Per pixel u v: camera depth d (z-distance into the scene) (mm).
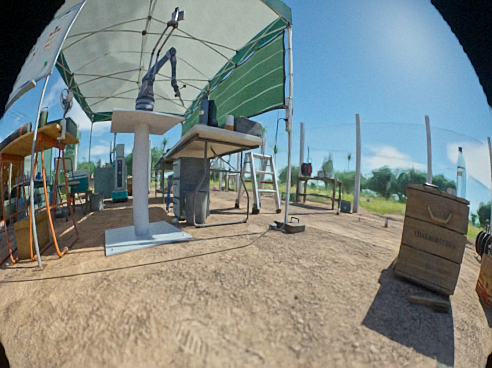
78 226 1306
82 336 295
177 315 500
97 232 1190
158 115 954
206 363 355
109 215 1922
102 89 2421
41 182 1933
